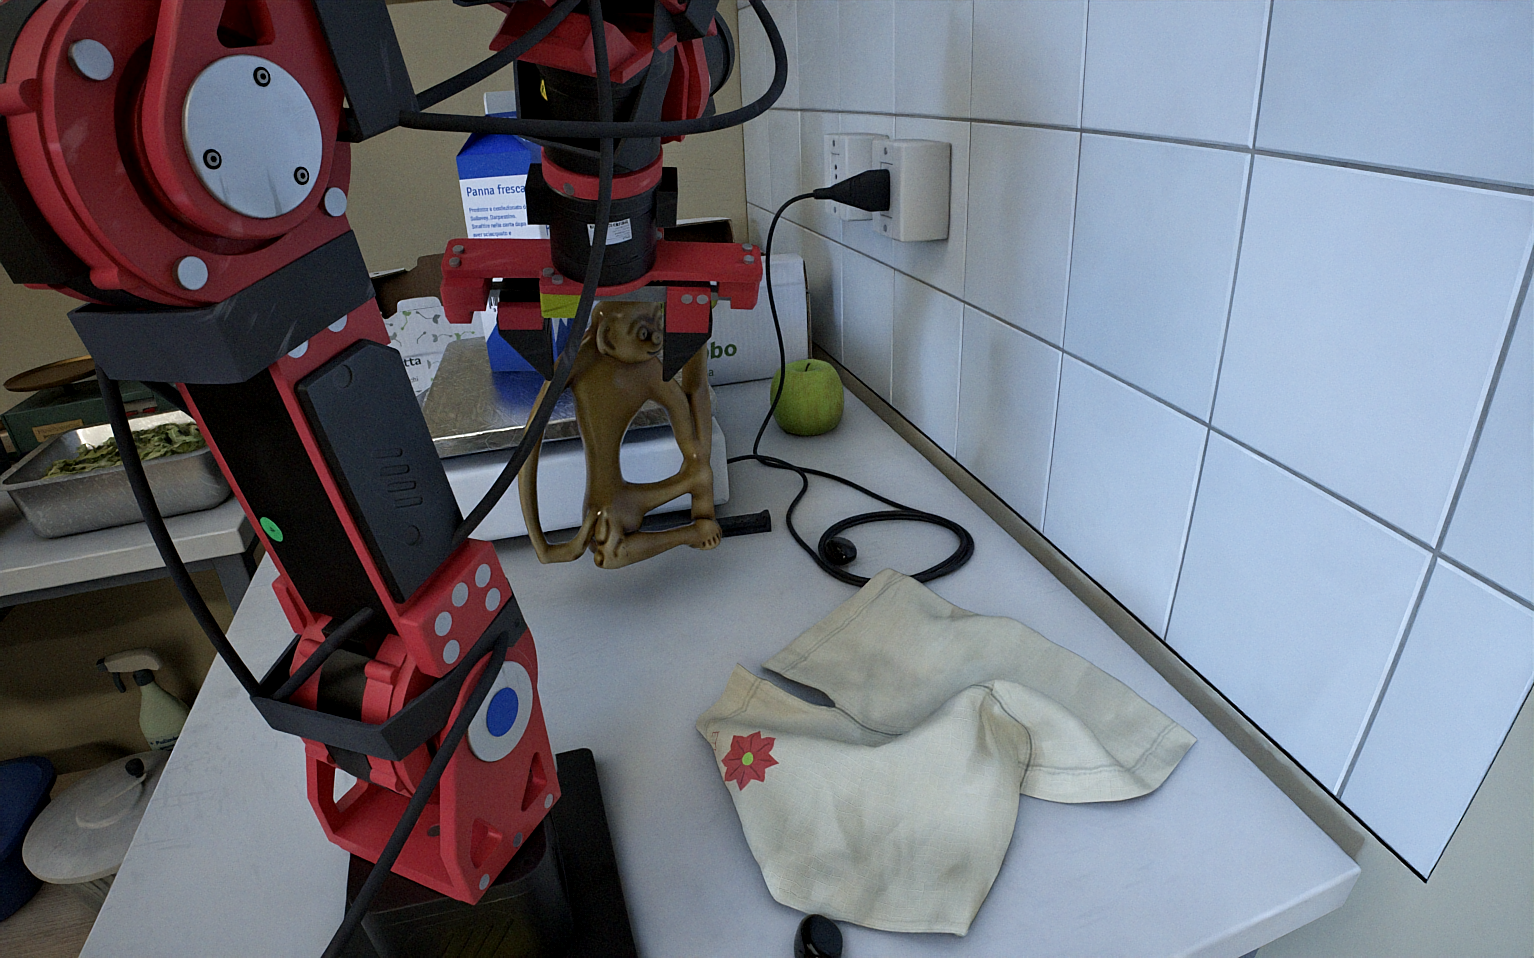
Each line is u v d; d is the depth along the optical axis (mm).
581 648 538
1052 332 584
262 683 269
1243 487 432
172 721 1277
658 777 436
